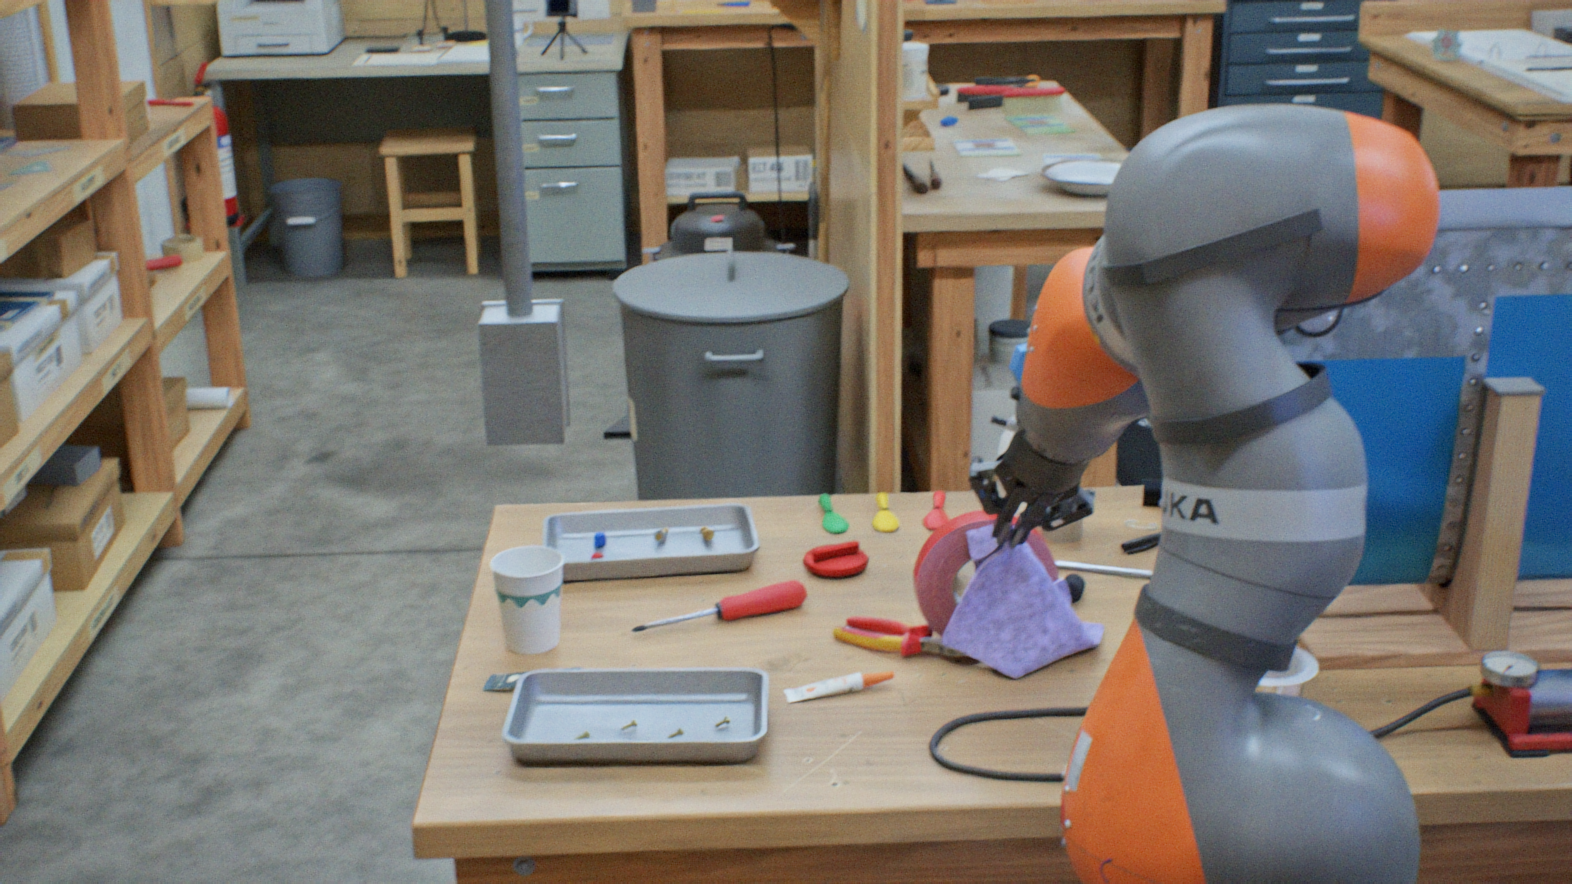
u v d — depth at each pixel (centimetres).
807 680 192.5
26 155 396.4
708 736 181.7
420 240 715.6
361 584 424.9
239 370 516.3
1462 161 721.4
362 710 369.7
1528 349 185.0
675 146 709.2
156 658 392.4
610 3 689.8
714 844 170.0
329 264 672.2
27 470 348.9
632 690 188.9
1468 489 190.7
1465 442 188.6
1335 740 127.8
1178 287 122.9
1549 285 182.7
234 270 652.1
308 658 391.1
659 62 632.7
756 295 380.9
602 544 224.2
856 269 405.0
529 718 185.4
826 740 180.9
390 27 690.2
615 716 185.7
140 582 428.1
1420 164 124.6
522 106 633.2
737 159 696.2
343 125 697.5
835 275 397.2
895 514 232.8
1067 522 184.8
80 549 388.6
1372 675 191.2
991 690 189.7
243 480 486.1
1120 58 703.1
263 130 695.0
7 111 454.2
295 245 666.6
